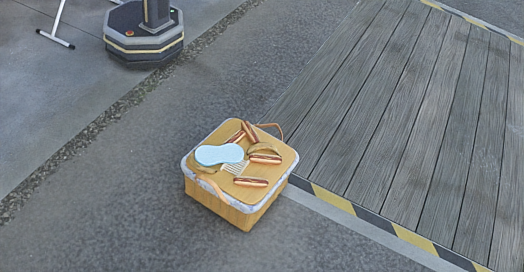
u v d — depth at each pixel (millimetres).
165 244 1768
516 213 2124
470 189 2205
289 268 1765
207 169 1755
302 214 1964
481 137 2520
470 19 3667
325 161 2213
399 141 2391
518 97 2898
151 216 1853
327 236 1897
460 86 2873
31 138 2056
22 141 2034
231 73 2618
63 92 2316
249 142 1926
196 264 1724
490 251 1937
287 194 2034
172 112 2319
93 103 2284
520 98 2893
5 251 1628
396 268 1821
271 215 1940
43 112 2190
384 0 3641
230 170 1801
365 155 2279
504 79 3039
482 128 2583
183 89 2461
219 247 1793
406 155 2320
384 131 2433
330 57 2882
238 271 1727
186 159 1812
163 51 2448
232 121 2005
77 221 1781
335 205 2023
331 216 1976
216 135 1930
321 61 2834
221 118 2334
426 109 2631
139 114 2277
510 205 2159
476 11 3821
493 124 2629
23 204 1795
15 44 2573
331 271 1778
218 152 1804
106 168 2000
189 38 2820
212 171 1759
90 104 2276
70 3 2980
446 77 2922
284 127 2348
